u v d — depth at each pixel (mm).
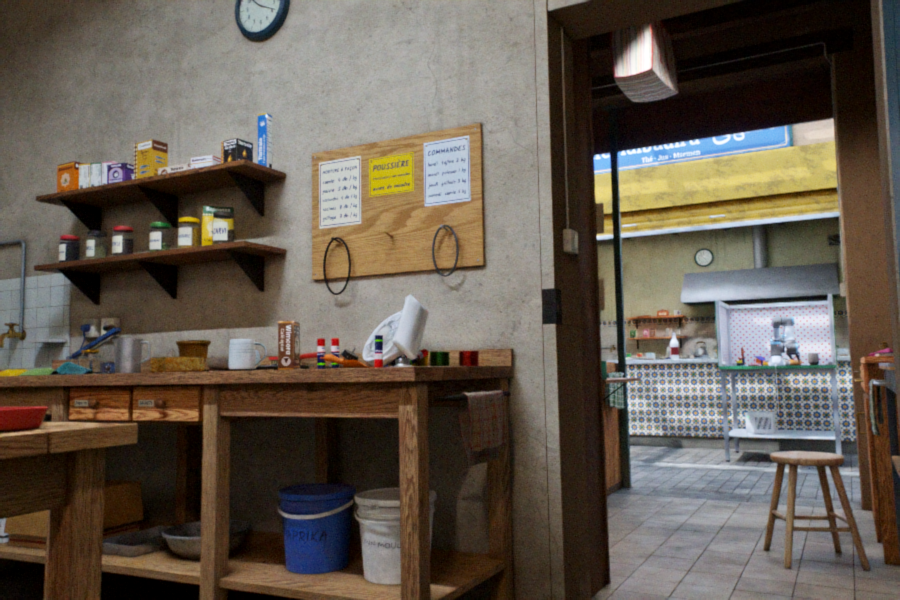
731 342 7586
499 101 2744
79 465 1084
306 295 3082
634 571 3206
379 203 2932
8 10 4132
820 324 7253
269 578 2345
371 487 2873
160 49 3578
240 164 2963
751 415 6991
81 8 3859
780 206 7611
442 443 2748
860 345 4559
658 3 2650
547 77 2664
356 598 2121
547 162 2640
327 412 2201
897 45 1996
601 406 3076
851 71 4692
